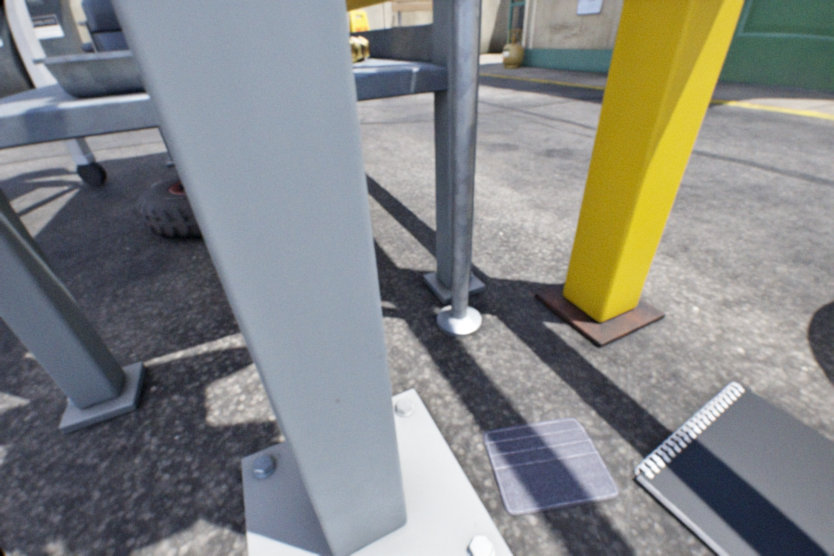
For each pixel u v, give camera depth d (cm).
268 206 12.5
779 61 196.6
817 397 37.4
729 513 28.2
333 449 20.2
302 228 13.4
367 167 109.9
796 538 26.5
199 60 9.8
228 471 33.9
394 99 222.5
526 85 249.2
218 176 11.4
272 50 10.4
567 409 37.8
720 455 32.0
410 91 38.4
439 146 45.0
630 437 34.9
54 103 28.9
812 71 185.6
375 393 19.5
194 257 68.7
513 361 43.7
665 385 39.7
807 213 72.1
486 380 41.5
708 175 91.9
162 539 29.4
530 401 38.9
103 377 38.4
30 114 26.9
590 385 40.2
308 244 13.8
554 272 58.8
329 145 12.4
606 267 43.5
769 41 198.0
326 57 11.1
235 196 11.9
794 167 94.1
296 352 15.9
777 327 46.2
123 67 30.2
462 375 42.3
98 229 82.0
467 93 33.8
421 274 60.2
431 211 80.8
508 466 32.8
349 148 12.7
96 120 28.7
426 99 216.2
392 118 170.9
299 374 16.6
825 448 32.0
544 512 29.9
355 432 20.3
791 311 48.5
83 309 56.5
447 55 38.1
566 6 306.4
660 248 63.5
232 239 12.5
